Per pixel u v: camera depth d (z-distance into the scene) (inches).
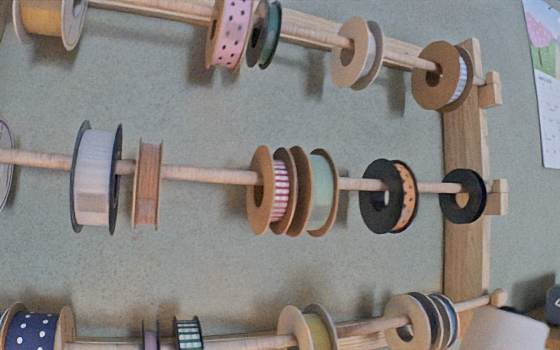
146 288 12.91
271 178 11.31
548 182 26.61
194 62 15.21
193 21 15.14
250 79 16.30
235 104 15.81
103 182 8.90
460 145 19.99
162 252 13.45
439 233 20.12
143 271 12.98
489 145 23.37
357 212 17.81
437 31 22.66
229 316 14.21
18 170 11.30
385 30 20.51
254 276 15.01
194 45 15.31
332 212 12.10
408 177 13.94
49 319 8.44
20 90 11.68
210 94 15.35
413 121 20.39
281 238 15.84
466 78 16.40
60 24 9.59
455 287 18.86
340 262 16.97
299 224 12.10
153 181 9.69
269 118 16.45
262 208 11.84
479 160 18.62
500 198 17.08
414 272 18.91
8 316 7.60
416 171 19.95
